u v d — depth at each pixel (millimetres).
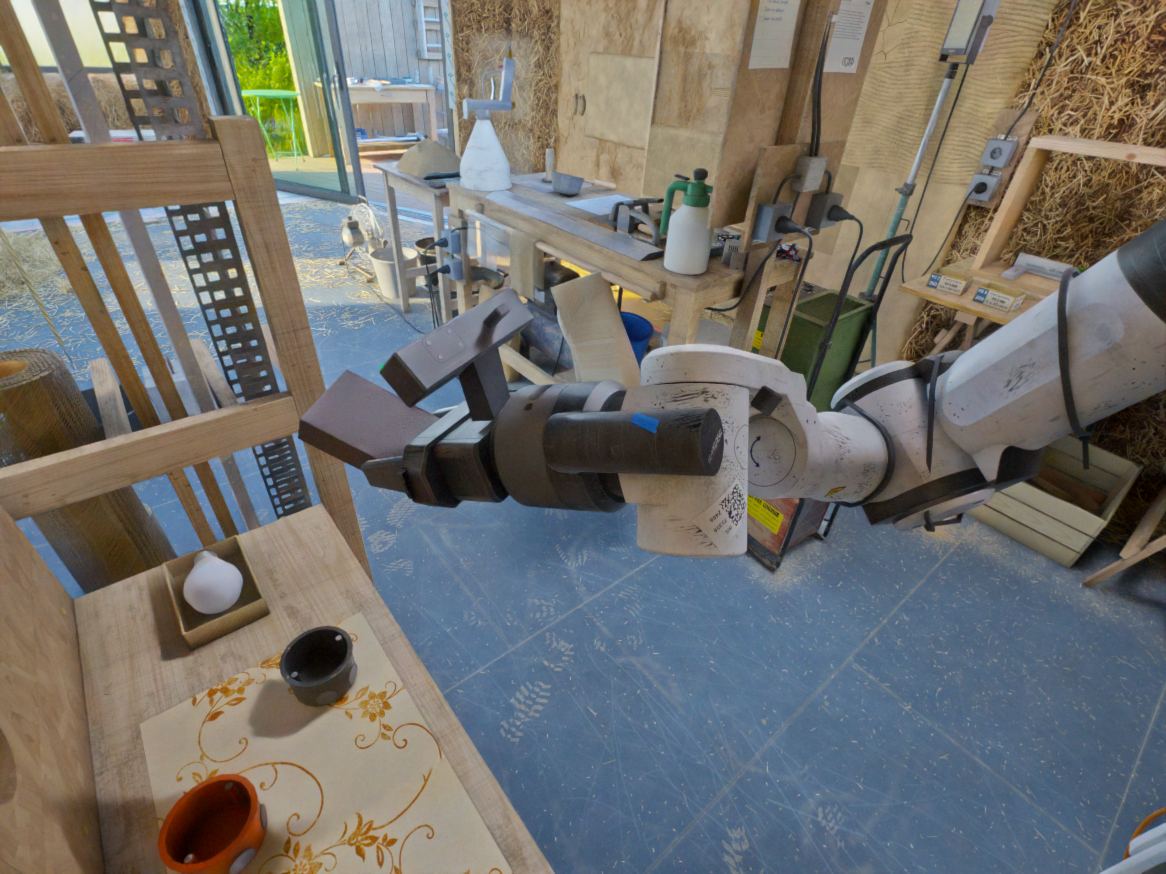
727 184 1420
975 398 417
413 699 604
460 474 393
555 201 2241
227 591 649
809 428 367
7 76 4607
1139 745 1424
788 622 1673
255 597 695
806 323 2044
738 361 316
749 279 1655
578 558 1834
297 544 773
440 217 2614
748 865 1170
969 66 2115
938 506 429
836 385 2344
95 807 504
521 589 1720
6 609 499
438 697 607
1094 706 1505
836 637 1639
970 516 2108
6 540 563
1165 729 1463
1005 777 1343
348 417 453
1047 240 2093
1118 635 1699
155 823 499
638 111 3382
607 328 1796
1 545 546
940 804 1286
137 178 570
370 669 627
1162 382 343
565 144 4003
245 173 625
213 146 596
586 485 339
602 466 301
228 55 4983
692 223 1529
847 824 1243
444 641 1560
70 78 518
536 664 1518
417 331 3136
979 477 432
